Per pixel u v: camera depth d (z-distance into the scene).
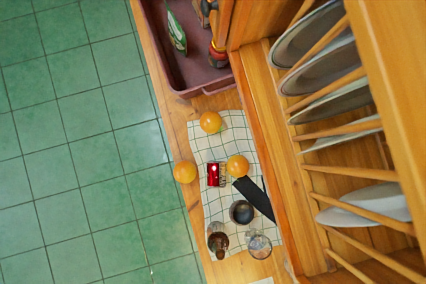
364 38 0.190
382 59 0.181
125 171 1.876
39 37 1.916
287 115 0.549
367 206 0.387
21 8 1.925
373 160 0.559
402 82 0.181
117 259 1.844
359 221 0.368
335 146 0.559
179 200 1.874
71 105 1.895
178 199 1.872
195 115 1.000
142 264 1.845
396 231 0.552
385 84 0.182
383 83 0.184
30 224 1.847
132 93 1.906
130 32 1.930
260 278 0.973
